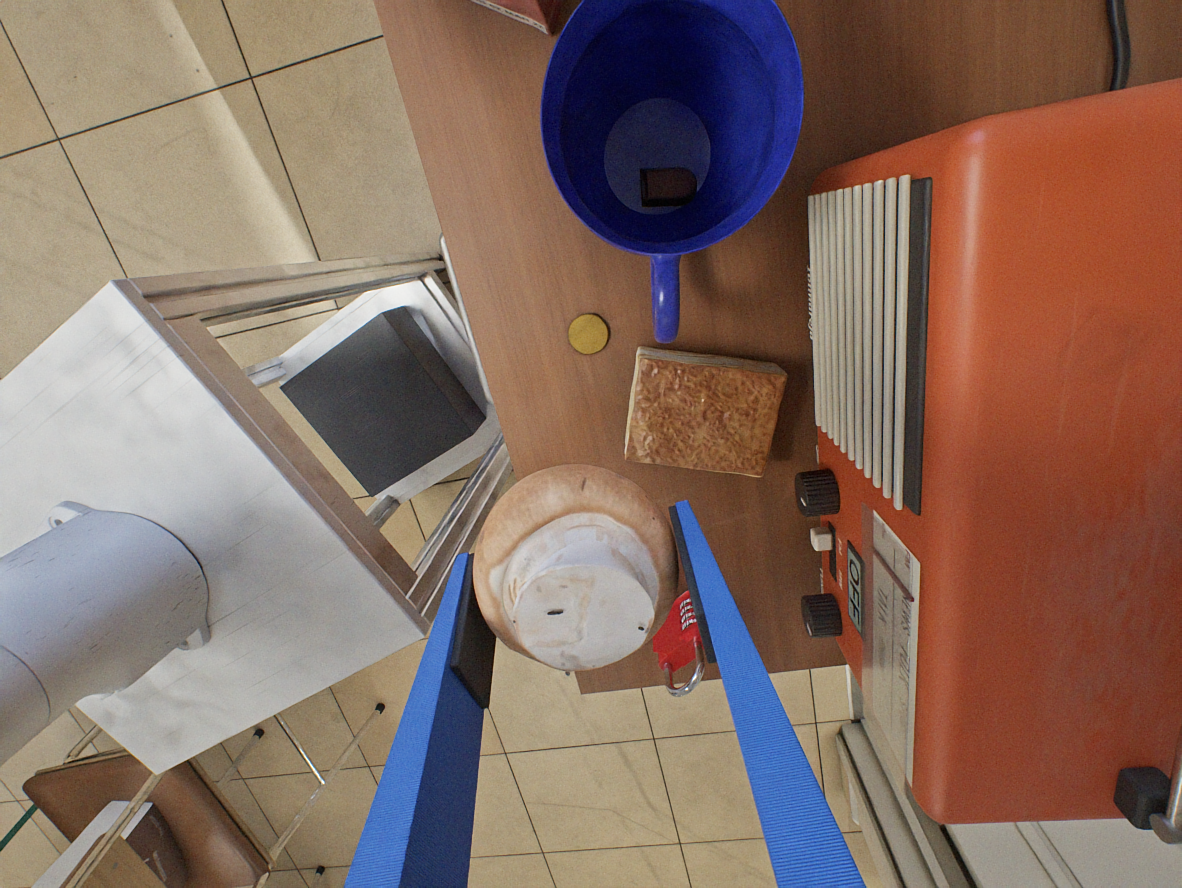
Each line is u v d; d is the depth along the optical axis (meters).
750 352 0.344
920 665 0.234
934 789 0.247
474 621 0.127
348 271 0.788
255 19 1.039
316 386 1.024
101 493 0.505
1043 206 0.160
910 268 0.191
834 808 1.644
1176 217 0.158
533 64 0.299
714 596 0.107
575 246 0.331
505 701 1.598
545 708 1.595
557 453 0.380
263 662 0.564
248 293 0.566
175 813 1.143
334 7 1.022
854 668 0.331
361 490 1.386
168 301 0.471
